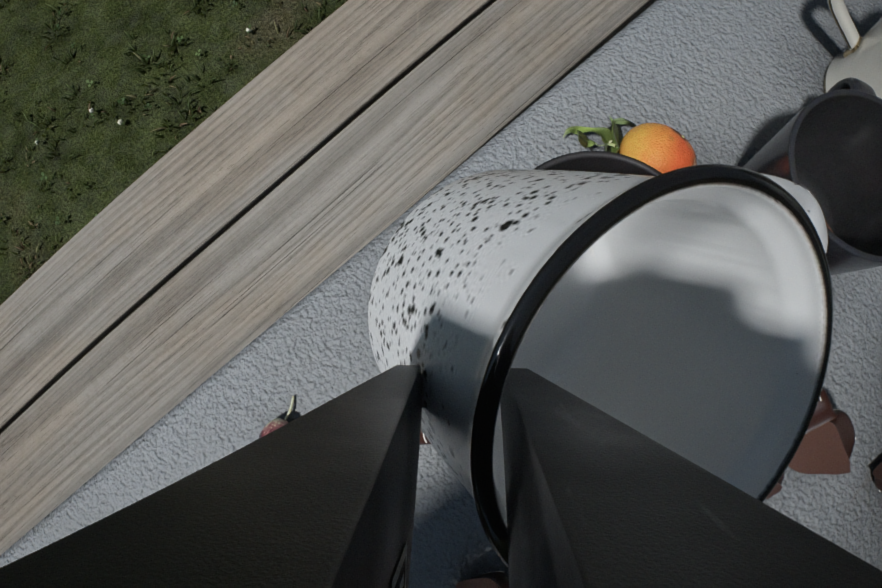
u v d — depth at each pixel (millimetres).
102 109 1271
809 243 96
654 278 147
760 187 89
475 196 127
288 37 1233
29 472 638
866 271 284
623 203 81
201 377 631
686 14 333
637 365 154
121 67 1289
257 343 332
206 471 54
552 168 220
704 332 134
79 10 1353
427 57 691
